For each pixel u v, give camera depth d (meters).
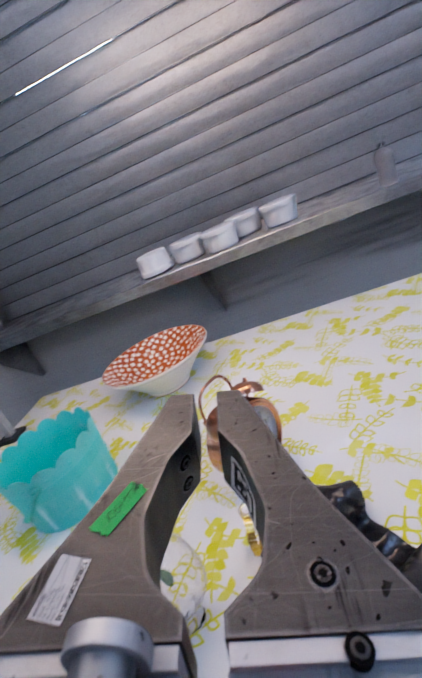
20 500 0.582
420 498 0.427
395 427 0.534
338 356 0.755
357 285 1.400
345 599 0.078
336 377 0.695
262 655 0.072
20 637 0.078
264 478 0.105
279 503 0.098
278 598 0.079
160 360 1.008
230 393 0.139
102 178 1.376
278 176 1.339
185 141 1.302
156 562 0.107
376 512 0.433
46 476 0.571
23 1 1.147
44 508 0.591
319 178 1.330
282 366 0.807
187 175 1.355
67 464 0.589
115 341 1.588
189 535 0.509
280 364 0.817
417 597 0.076
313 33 1.140
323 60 1.173
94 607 0.081
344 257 1.361
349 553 0.085
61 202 1.425
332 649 0.071
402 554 0.380
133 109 1.266
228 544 0.473
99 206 1.428
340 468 0.508
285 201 1.108
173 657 0.073
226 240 1.137
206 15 1.138
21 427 1.048
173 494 0.121
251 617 0.077
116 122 1.288
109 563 0.089
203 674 0.358
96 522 0.099
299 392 0.699
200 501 0.556
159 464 0.114
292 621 0.075
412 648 0.070
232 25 1.142
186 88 1.229
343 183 1.330
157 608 0.080
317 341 0.843
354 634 0.072
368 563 0.083
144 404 0.904
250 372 0.838
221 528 0.498
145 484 0.108
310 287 1.418
